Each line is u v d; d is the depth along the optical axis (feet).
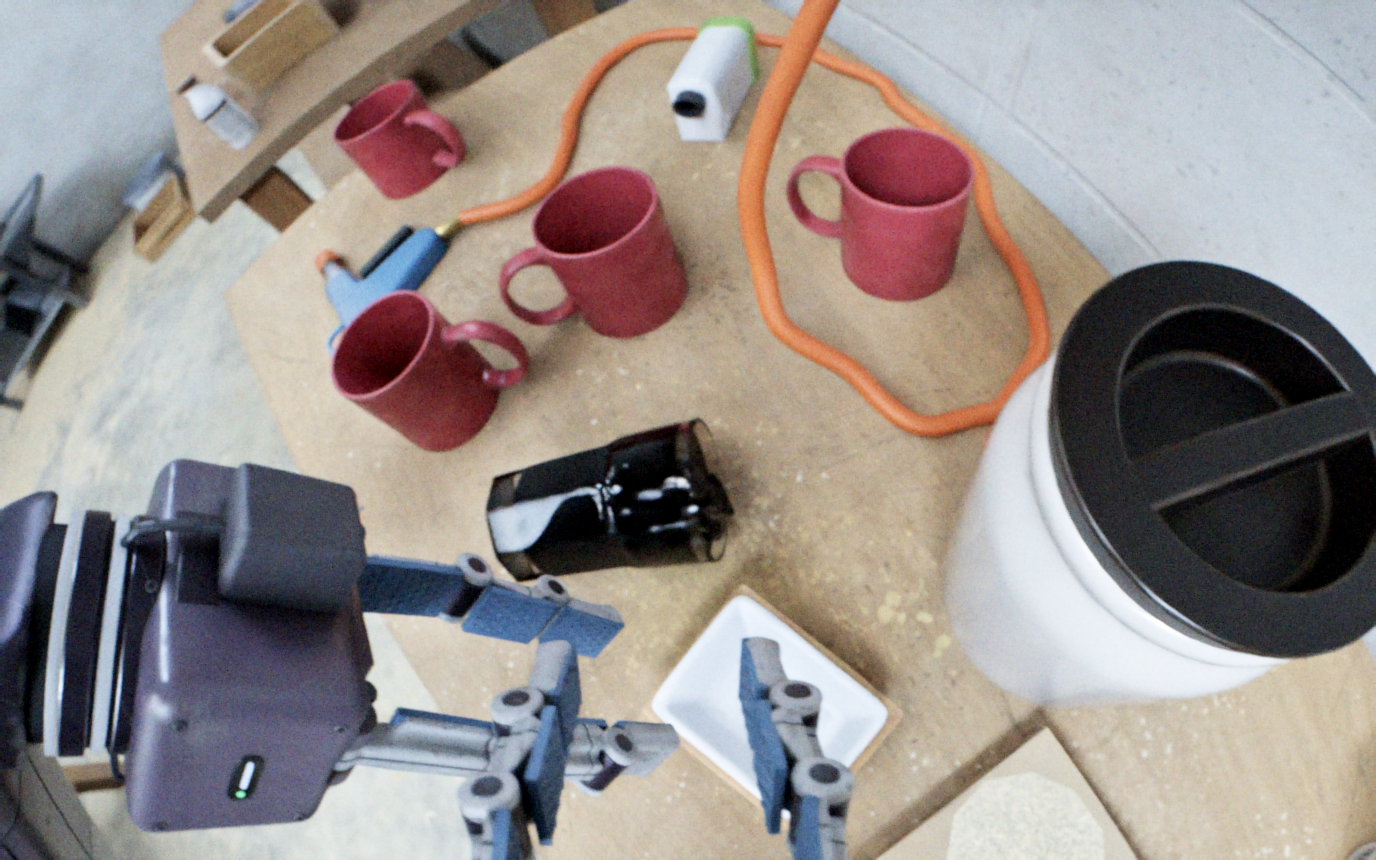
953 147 0.919
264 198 1.273
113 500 3.713
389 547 1.322
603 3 1.486
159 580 0.331
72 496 3.638
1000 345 1.277
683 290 1.213
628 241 0.948
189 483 0.371
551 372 1.267
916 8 0.887
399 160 0.978
